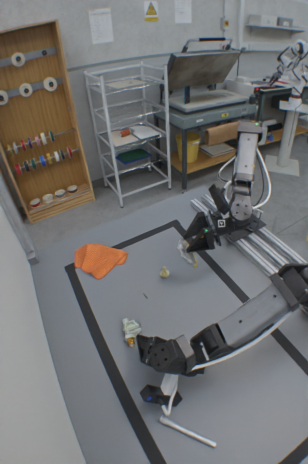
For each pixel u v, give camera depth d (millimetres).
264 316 505
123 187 2967
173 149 3264
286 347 719
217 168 3201
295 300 470
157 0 2134
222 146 3087
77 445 537
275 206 2582
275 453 517
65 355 734
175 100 2529
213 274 941
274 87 2815
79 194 2687
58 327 805
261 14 2729
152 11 2177
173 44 2483
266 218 2447
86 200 2757
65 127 2407
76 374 692
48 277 962
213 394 640
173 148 3256
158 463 523
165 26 2329
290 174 3028
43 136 2203
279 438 542
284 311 499
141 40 2305
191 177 3061
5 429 280
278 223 2386
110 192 2904
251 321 518
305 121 3819
